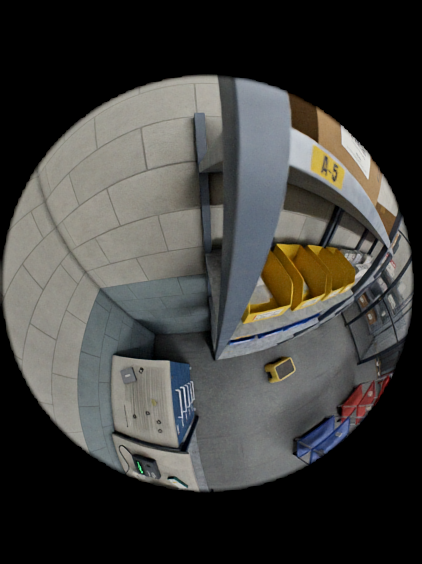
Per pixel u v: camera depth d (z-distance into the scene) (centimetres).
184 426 49.7
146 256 58.5
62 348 25.4
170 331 156.1
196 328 153.6
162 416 42.4
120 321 92.2
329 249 43.5
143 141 17.3
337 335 123.9
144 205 38.2
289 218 47.8
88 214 31.5
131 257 57.0
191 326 145.6
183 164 28.5
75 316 42.6
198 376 125.4
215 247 60.3
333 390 63.7
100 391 38.1
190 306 104.6
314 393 77.1
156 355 143.2
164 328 144.8
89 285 59.7
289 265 35.1
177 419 46.4
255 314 30.1
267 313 31.2
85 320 50.9
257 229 7.2
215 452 44.9
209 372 128.6
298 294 31.8
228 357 129.0
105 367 54.9
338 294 36.8
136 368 64.3
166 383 59.4
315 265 34.5
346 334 117.2
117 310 90.9
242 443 52.5
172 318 121.4
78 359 34.2
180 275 73.2
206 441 59.8
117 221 40.0
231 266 9.8
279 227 52.4
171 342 156.7
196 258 64.5
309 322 67.5
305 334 143.5
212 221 48.9
